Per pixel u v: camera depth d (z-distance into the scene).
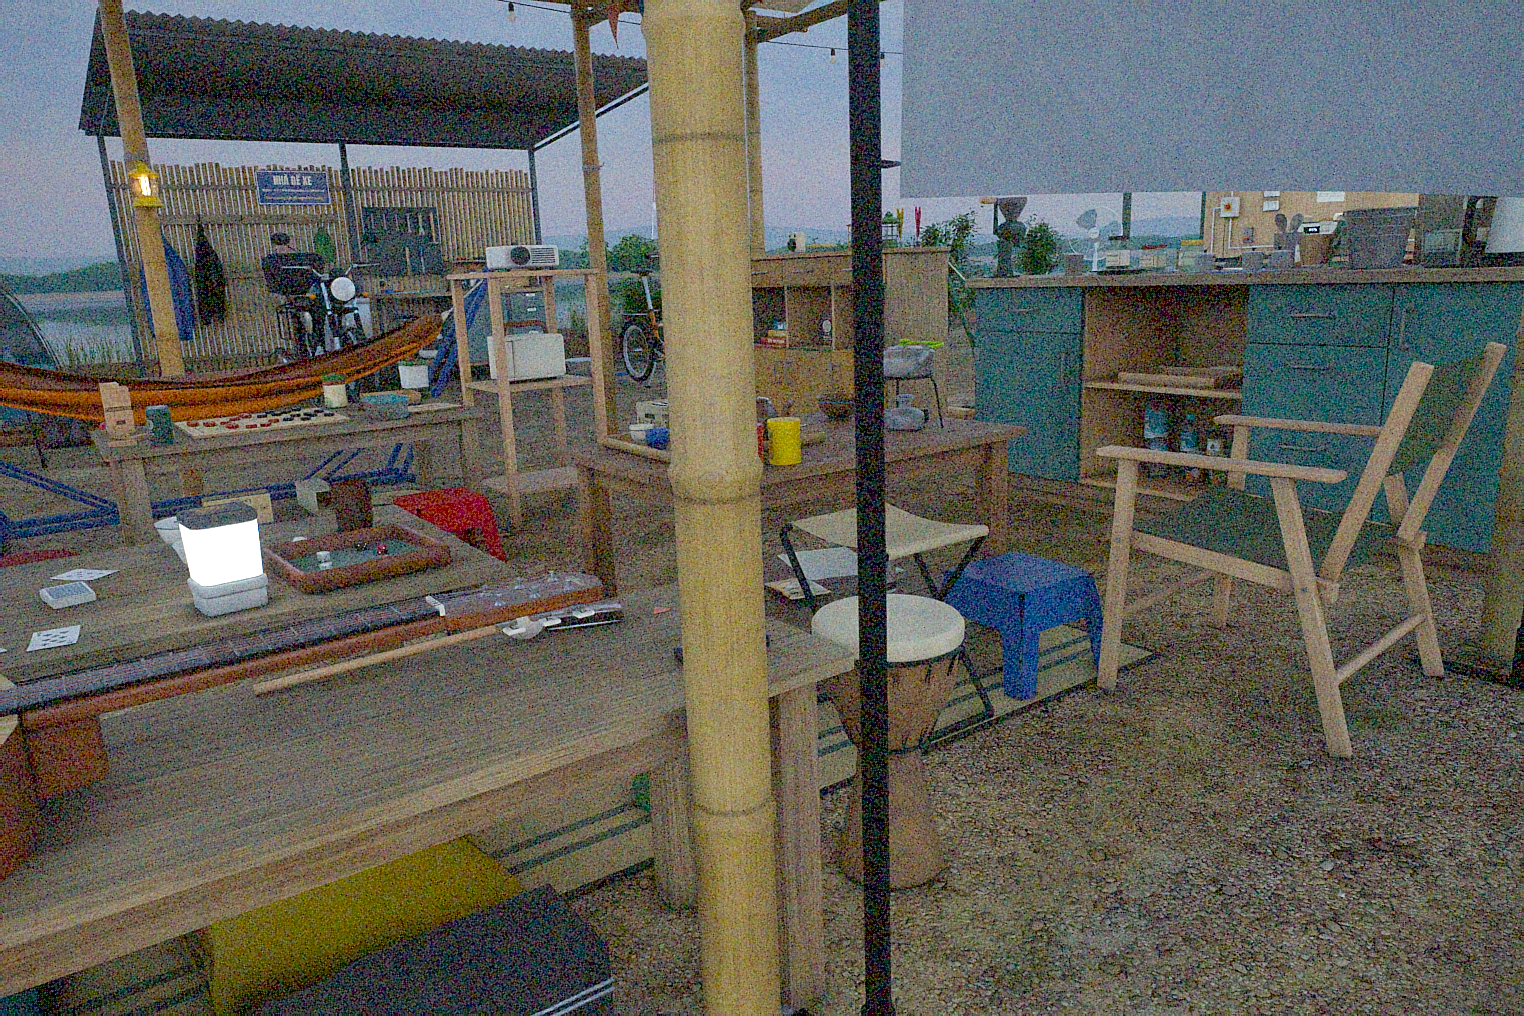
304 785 0.965
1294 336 3.215
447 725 1.082
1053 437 4.041
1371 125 1.454
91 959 0.849
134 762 1.026
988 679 2.337
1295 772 1.878
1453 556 3.008
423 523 2.130
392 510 2.265
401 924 1.451
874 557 1.012
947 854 1.665
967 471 4.667
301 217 9.753
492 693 1.161
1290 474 1.872
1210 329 4.091
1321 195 8.574
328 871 0.953
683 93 0.884
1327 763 1.906
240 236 9.527
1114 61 1.115
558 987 1.205
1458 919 1.454
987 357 4.249
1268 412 3.322
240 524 1.578
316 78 7.909
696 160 0.895
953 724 2.081
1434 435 1.980
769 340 5.915
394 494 4.068
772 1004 1.109
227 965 1.367
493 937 1.264
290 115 8.942
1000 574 2.340
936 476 4.587
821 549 3.034
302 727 1.092
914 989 1.359
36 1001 1.328
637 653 1.265
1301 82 1.334
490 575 1.778
